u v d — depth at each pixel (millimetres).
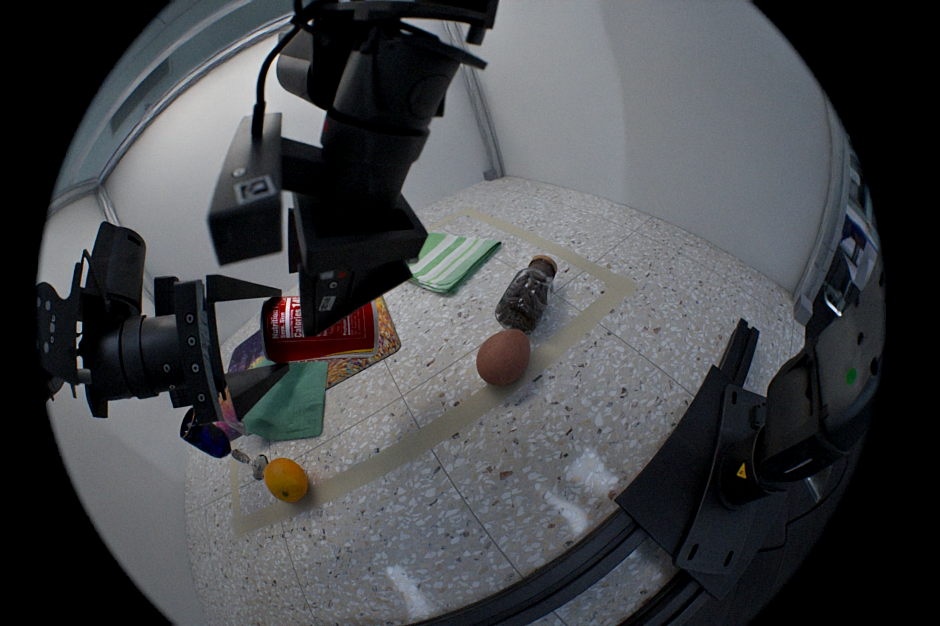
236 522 213
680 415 208
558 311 378
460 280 487
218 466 304
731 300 269
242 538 192
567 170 651
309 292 152
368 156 105
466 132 782
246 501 247
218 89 287
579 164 598
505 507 212
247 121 89
